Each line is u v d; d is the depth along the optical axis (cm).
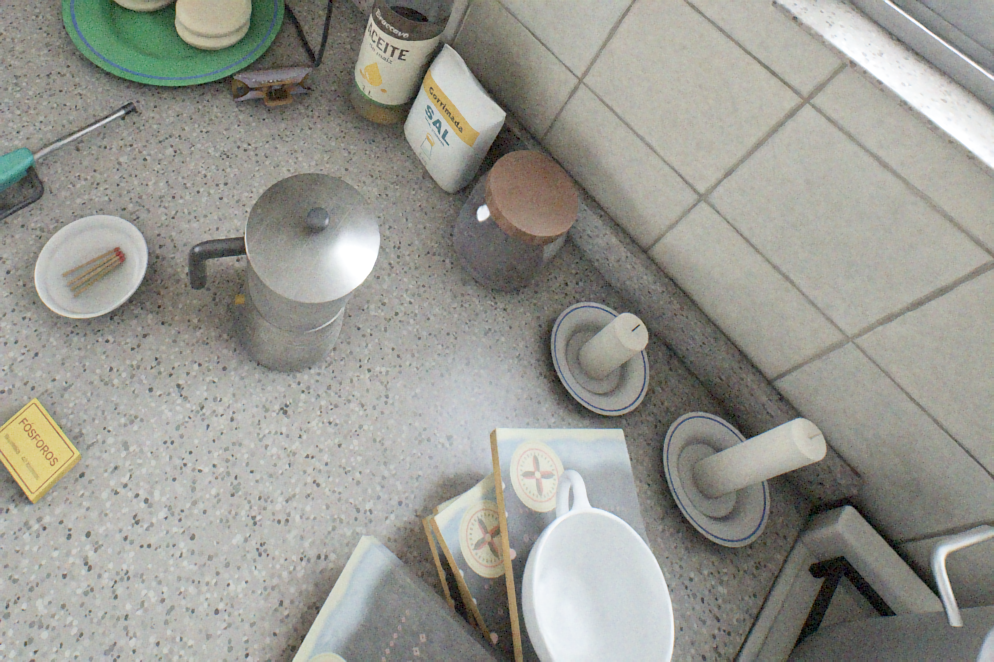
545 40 71.4
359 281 51.5
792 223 57.8
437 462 59.4
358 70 77.8
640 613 46.2
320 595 51.8
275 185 54.9
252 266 50.4
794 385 63.4
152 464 54.5
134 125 73.3
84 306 60.0
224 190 70.9
